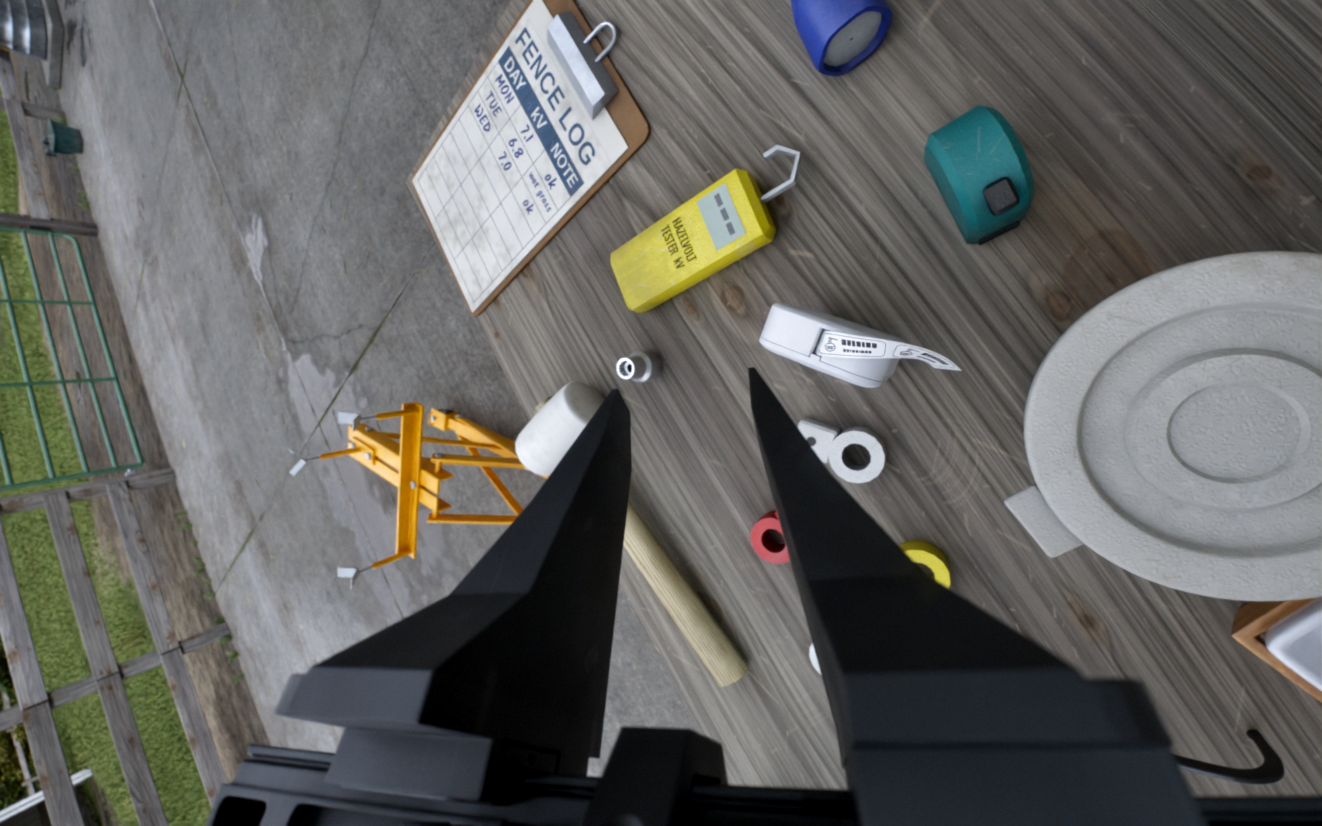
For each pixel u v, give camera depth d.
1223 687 0.280
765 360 0.411
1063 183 0.294
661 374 0.467
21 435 11.876
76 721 13.433
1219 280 0.194
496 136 0.536
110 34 4.124
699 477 0.459
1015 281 0.314
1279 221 0.247
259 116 2.674
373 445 1.500
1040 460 0.235
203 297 3.486
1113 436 0.223
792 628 0.428
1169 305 0.203
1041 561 0.324
